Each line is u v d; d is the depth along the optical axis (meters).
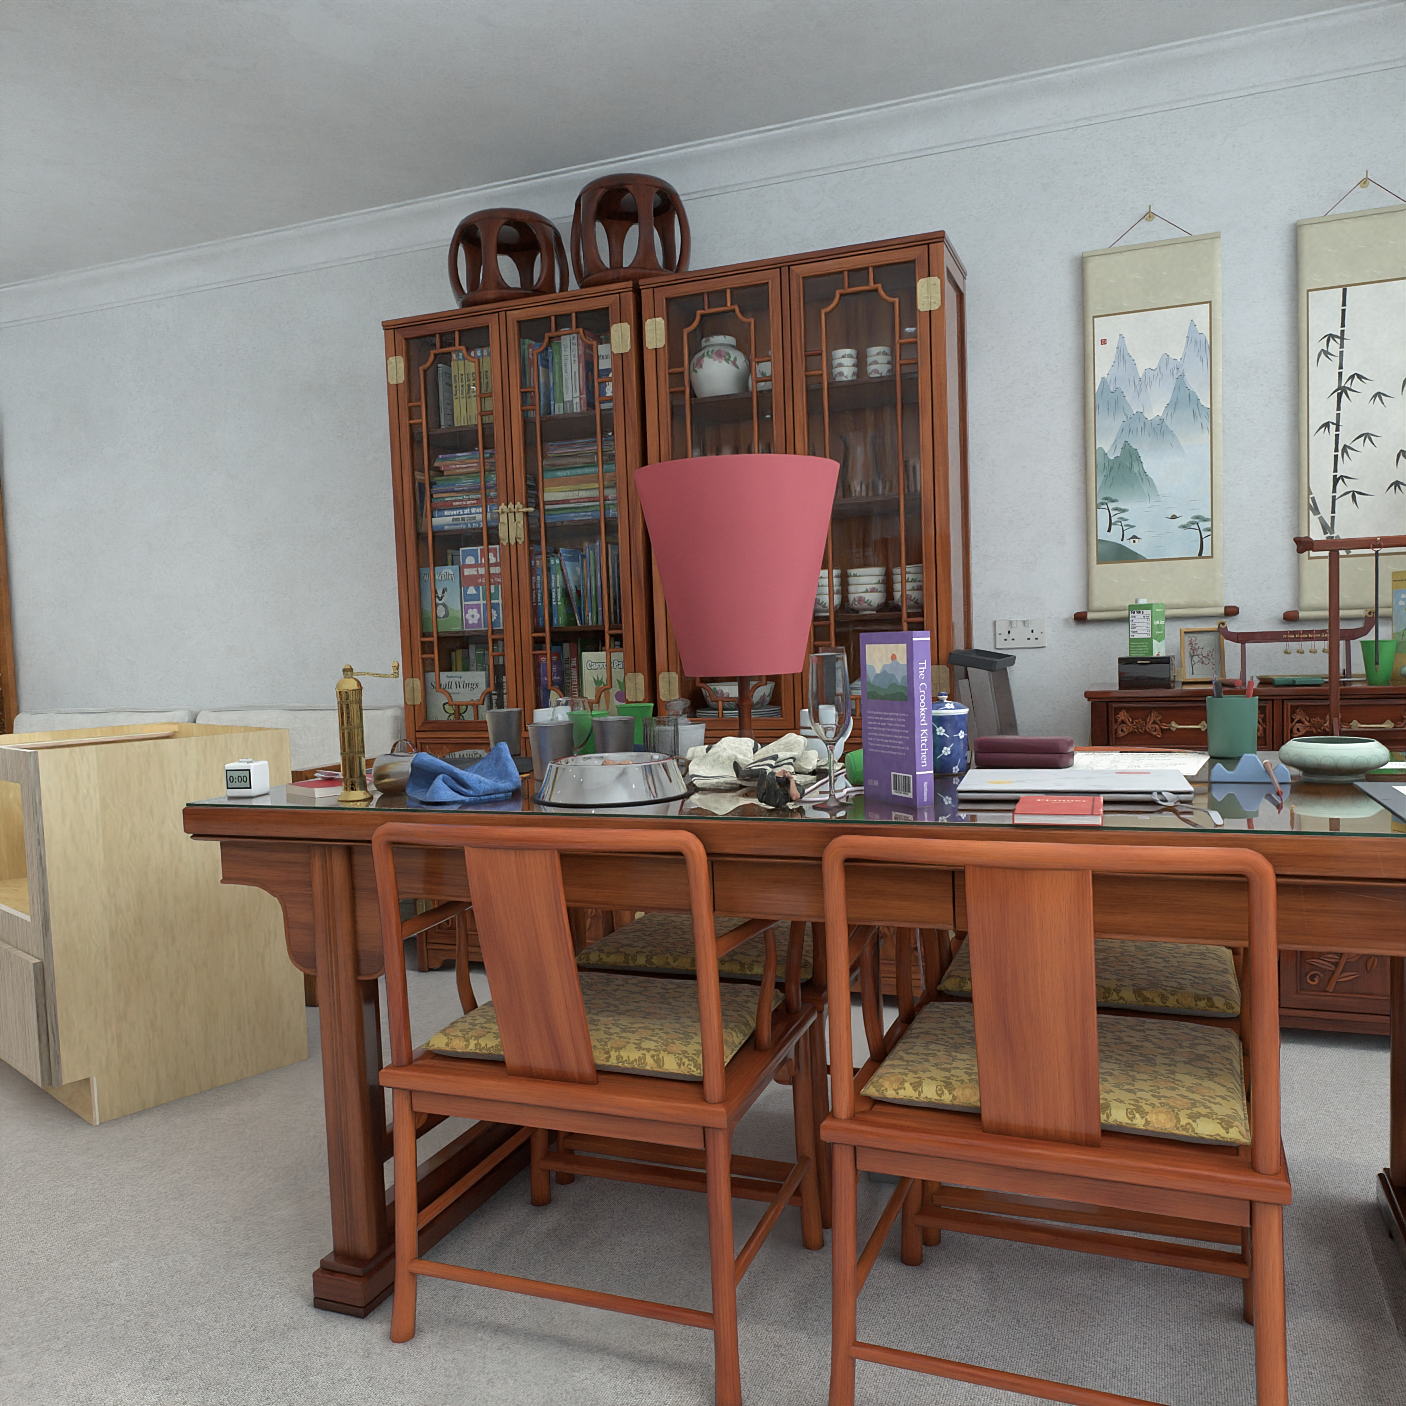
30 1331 1.854
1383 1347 1.688
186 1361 1.760
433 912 1.871
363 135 3.428
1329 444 3.074
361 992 1.875
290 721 4.160
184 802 2.801
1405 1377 1.620
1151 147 3.199
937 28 2.937
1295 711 2.811
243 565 4.469
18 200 3.818
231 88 3.114
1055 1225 1.883
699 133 3.499
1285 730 2.819
